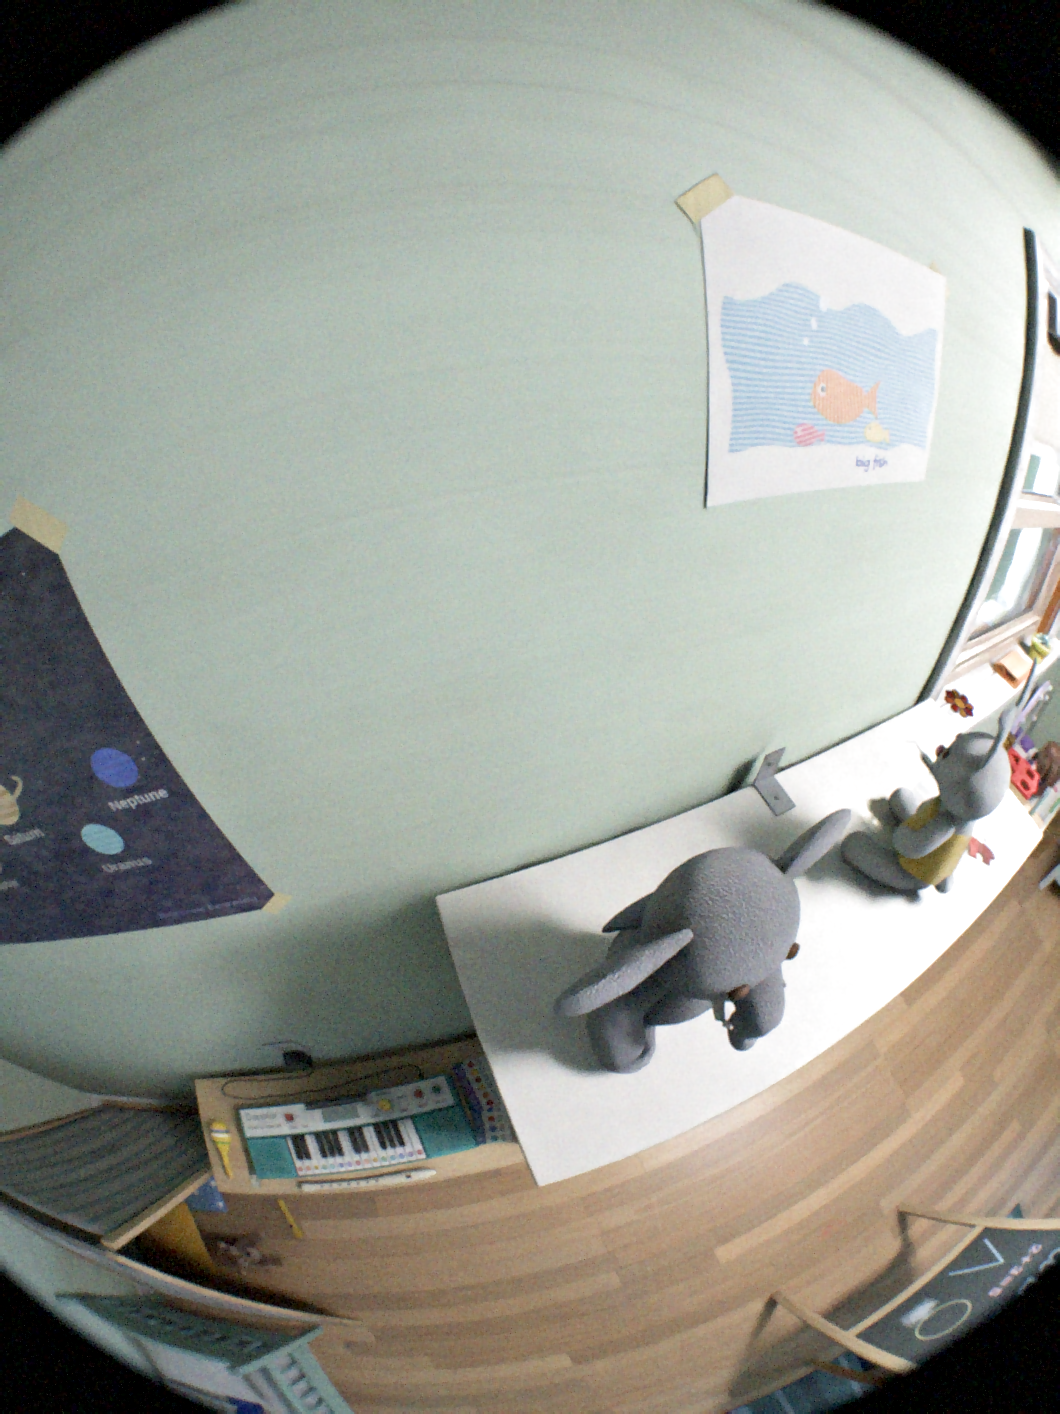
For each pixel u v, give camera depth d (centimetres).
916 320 23.0
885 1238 62.5
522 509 27.5
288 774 34.5
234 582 24.4
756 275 20.1
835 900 43.9
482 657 33.6
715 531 32.6
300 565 25.3
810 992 37.6
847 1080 119.1
